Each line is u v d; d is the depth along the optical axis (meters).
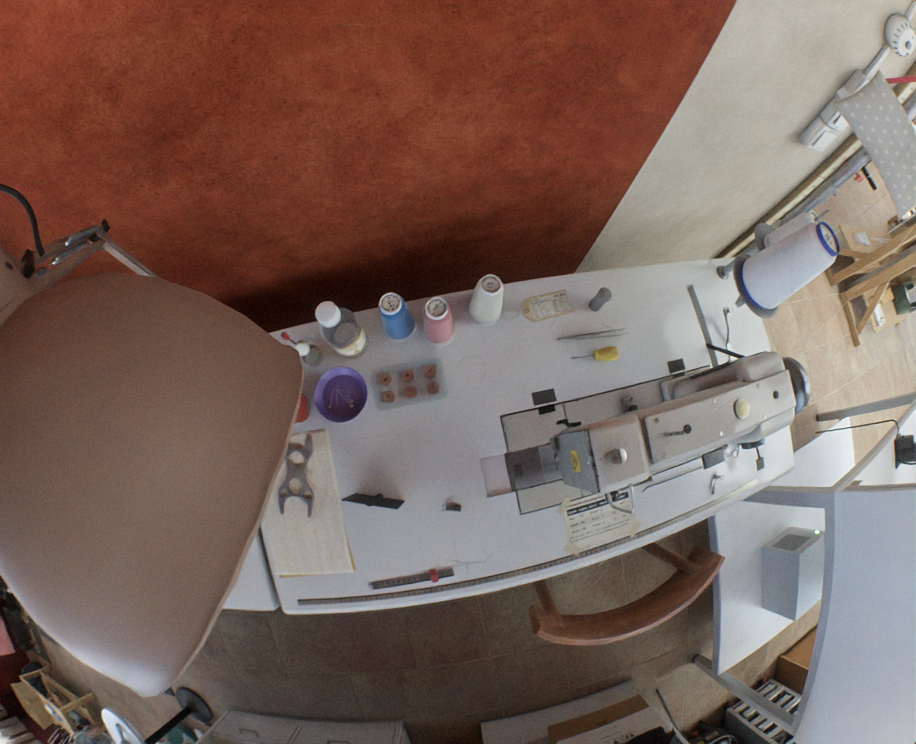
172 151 0.338
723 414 0.418
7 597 0.989
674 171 0.597
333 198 0.552
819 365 1.467
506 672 1.190
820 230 0.276
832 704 0.274
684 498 0.616
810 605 0.772
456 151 0.506
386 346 0.678
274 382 0.116
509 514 0.616
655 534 0.602
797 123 0.390
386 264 0.811
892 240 0.927
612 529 0.606
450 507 0.618
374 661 1.199
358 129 0.422
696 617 1.212
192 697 1.061
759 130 0.441
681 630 1.202
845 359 1.478
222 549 0.077
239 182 0.447
